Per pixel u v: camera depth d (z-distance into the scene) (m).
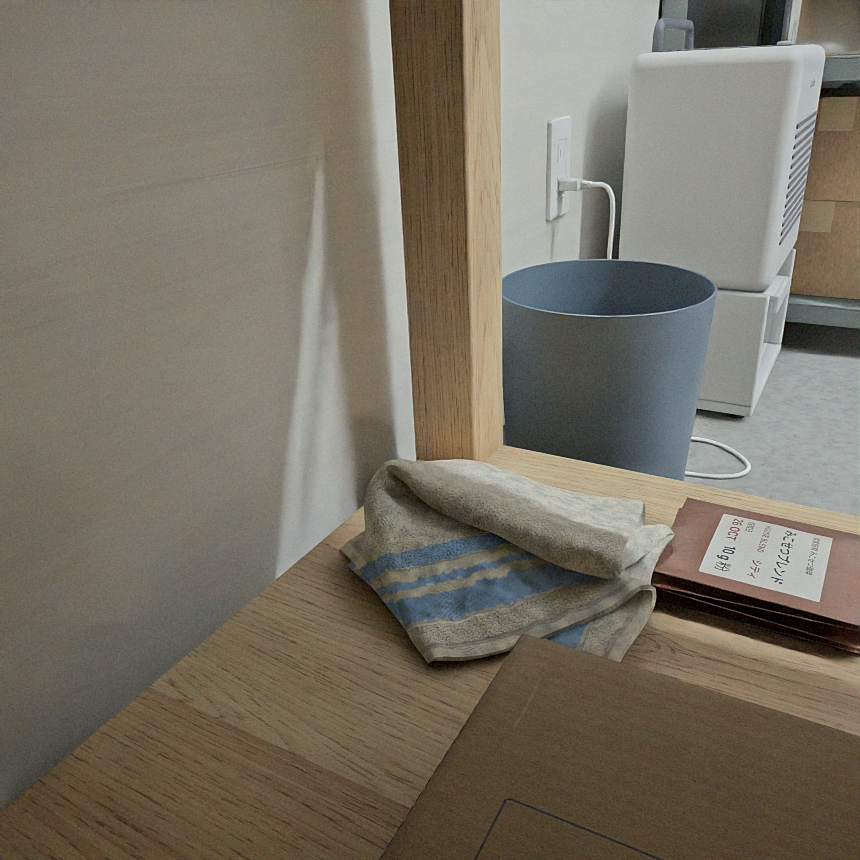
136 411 0.468
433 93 0.550
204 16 0.461
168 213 0.463
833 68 1.170
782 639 0.462
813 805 0.297
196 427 0.514
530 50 0.860
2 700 0.423
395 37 0.548
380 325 0.690
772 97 0.936
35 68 0.377
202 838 0.359
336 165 0.595
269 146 0.528
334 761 0.396
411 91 0.558
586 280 0.883
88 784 0.390
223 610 0.571
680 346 0.711
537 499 0.518
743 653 0.453
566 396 0.733
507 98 0.831
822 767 0.312
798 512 0.586
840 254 1.313
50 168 0.393
